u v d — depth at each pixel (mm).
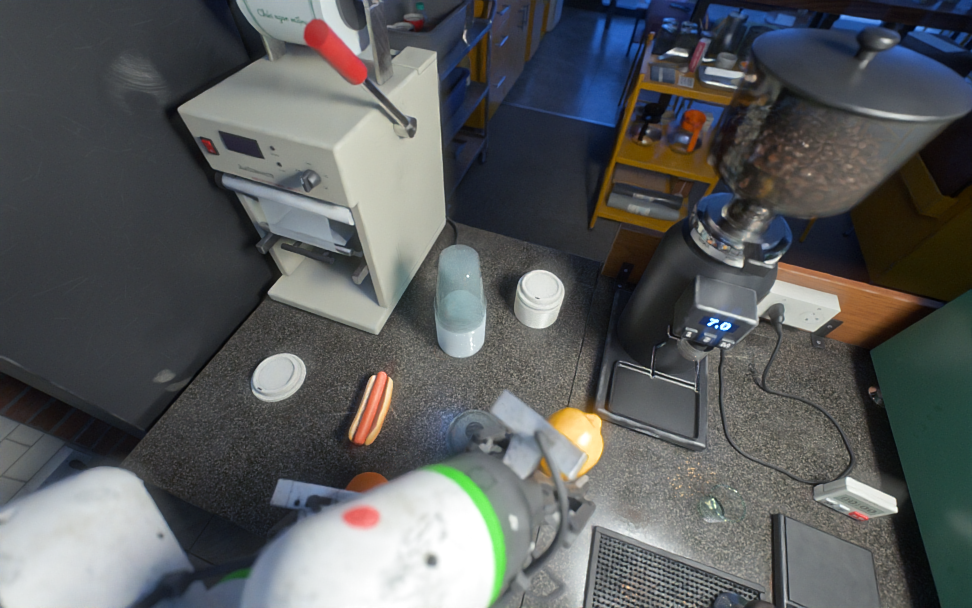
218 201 696
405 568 207
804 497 645
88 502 262
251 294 835
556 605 550
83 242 523
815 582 556
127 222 566
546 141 2900
